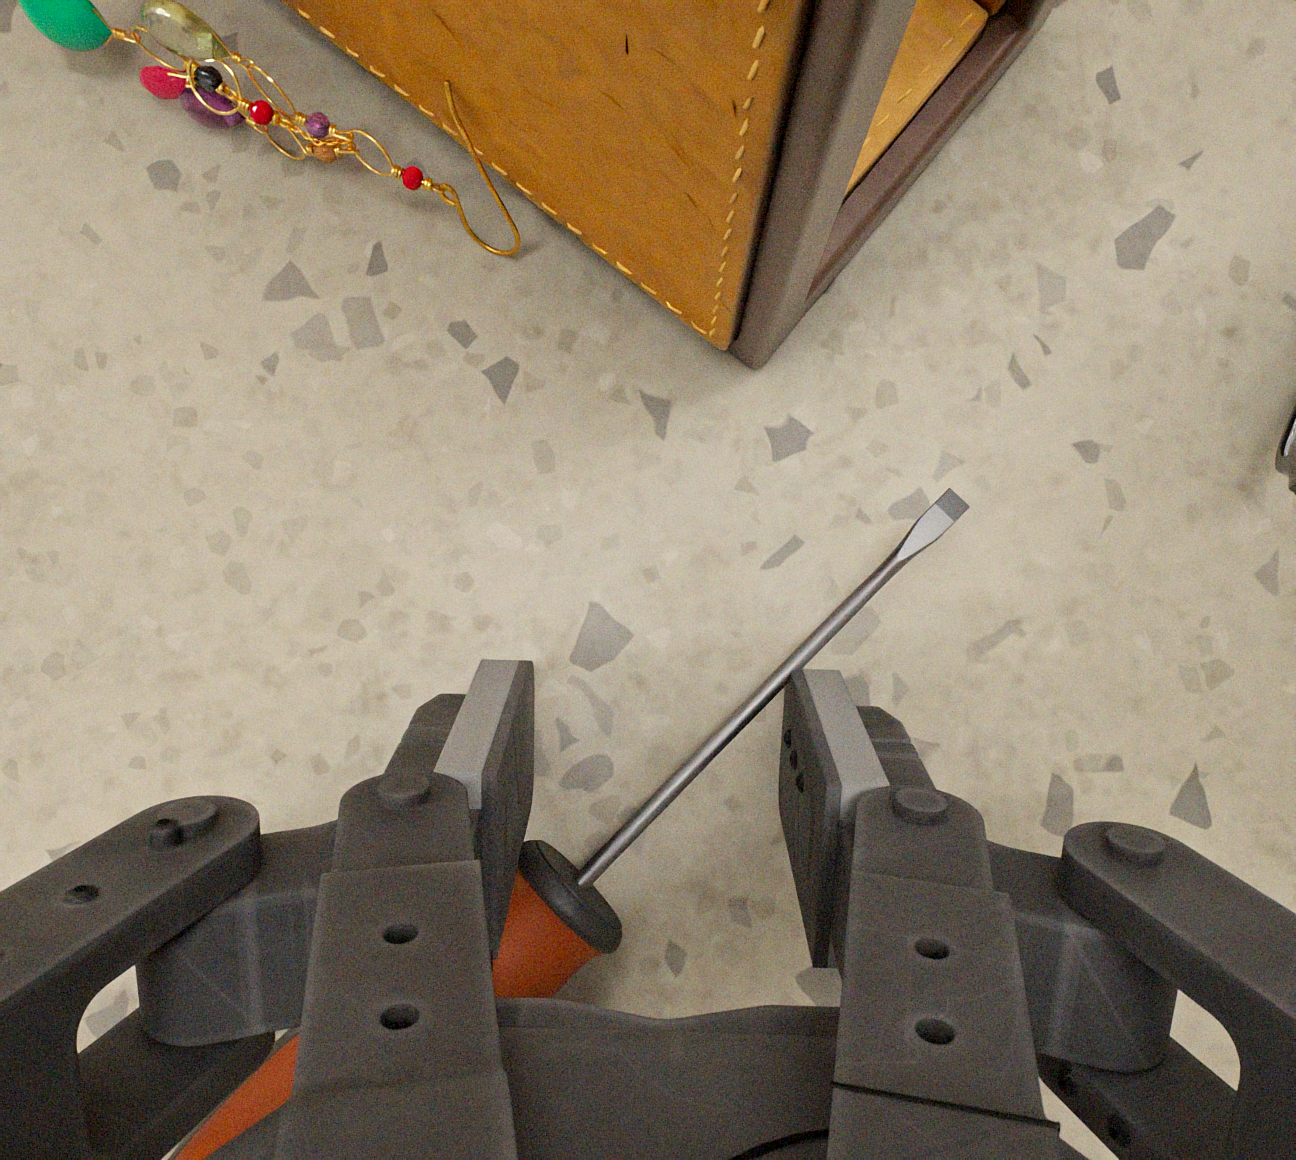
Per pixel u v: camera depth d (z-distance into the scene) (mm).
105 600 164
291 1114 61
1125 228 171
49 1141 86
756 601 164
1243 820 161
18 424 166
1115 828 106
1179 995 159
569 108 126
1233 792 162
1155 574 165
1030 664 164
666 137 115
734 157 109
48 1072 85
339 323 168
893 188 159
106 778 161
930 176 171
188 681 162
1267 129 173
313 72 173
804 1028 83
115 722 162
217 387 167
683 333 169
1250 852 161
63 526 165
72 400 167
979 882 99
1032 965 105
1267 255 170
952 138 172
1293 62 174
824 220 126
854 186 158
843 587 165
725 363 168
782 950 159
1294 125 173
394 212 170
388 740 162
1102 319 169
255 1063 108
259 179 171
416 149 171
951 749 162
